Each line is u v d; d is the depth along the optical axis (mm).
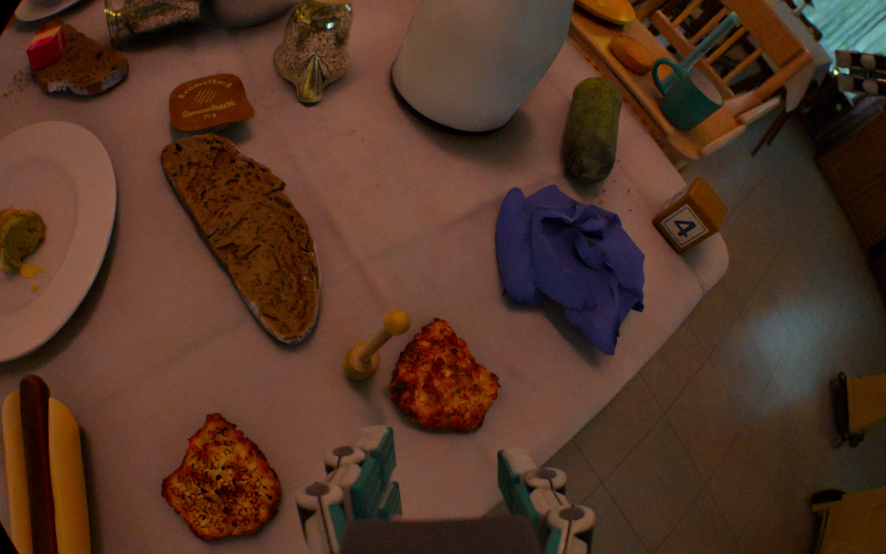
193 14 317
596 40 529
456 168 389
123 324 245
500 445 313
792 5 2266
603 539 1086
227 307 279
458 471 295
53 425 167
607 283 362
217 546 218
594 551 1063
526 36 299
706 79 509
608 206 444
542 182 420
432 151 388
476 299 350
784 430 1534
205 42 346
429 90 358
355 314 311
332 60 356
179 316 264
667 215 441
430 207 365
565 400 345
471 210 377
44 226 226
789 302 1863
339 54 357
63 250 233
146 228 273
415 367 293
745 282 1742
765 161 2331
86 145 252
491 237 376
